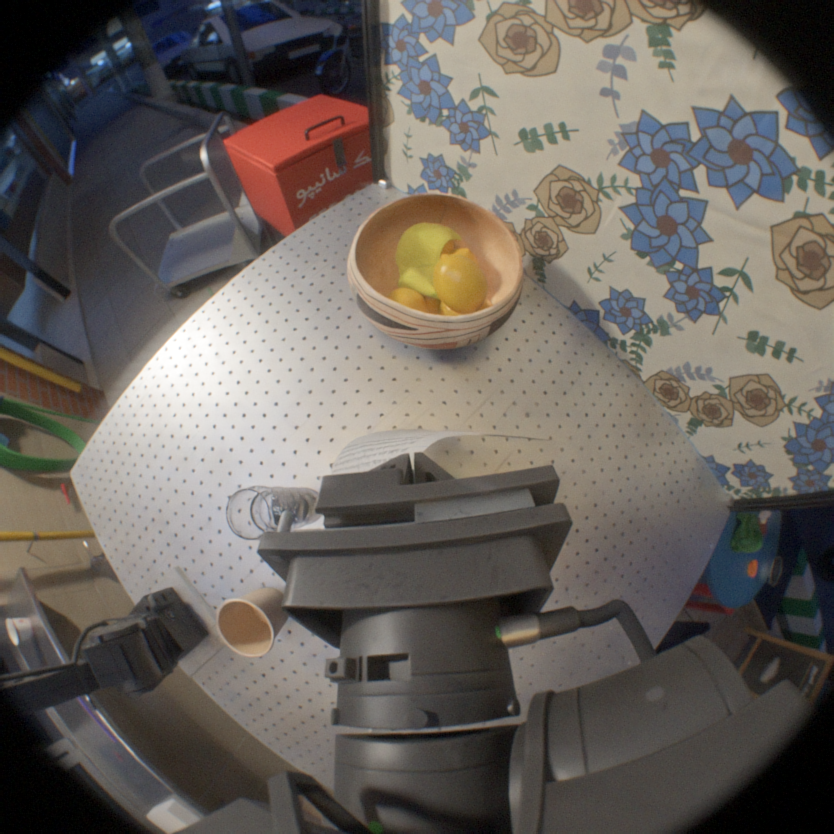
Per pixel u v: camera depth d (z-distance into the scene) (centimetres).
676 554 39.7
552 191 33.9
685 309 30.8
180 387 43.8
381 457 21.2
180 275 135.4
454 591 7.7
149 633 24.3
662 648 46.1
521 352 47.3
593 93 18.6
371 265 43.5
